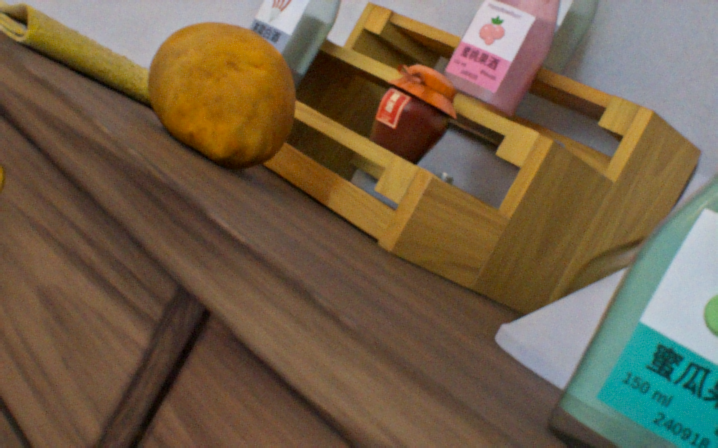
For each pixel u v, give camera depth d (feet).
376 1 3.539
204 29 1.824
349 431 0.944
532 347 1.377
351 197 2.087
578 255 2.283
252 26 2.631
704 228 0.922
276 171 2.272
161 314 1.315
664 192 2.405
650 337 0.919
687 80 2.609
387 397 0.930
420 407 0.902
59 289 1.499
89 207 1.528
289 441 1.088
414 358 0.978
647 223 2.404
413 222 1.949
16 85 1.686
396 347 0.984
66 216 1.563
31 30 1.953
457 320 1.467
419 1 3.395
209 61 1.770
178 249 1.220
